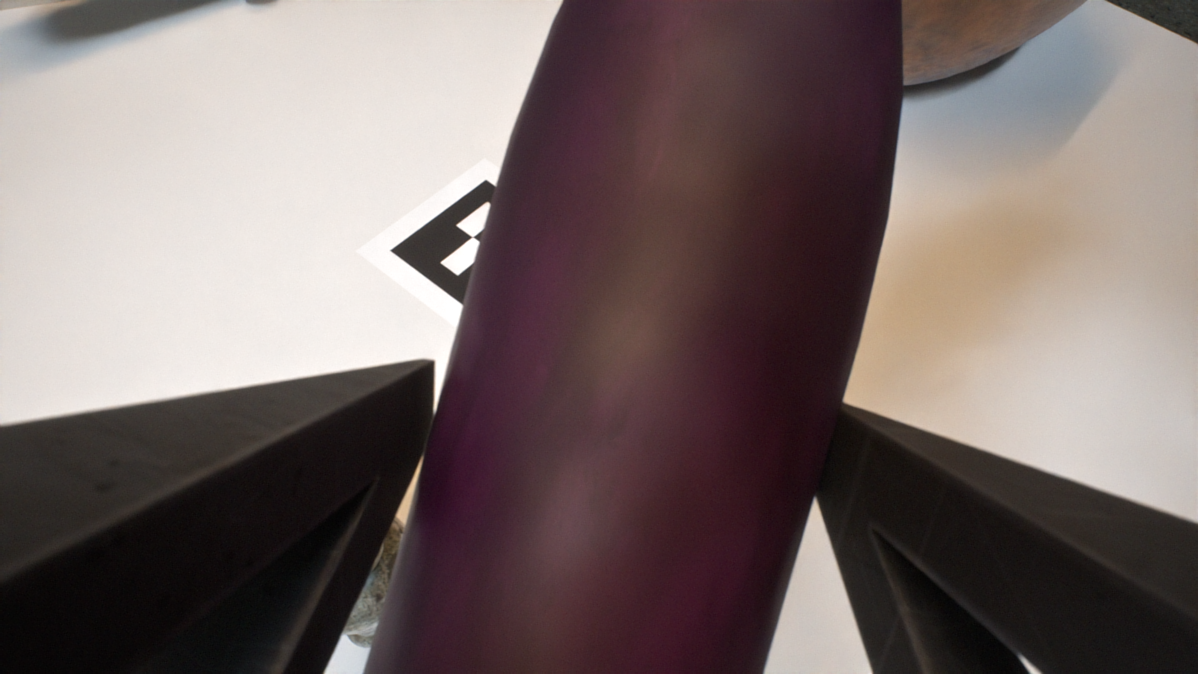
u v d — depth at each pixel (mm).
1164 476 410
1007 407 423
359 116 490
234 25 523
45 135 453
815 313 87
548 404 83
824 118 88
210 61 502
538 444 82
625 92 89
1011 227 499
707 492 80
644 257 85
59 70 482
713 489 81
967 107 561
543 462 81
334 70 510
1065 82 590
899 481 78
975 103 564
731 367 83
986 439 411
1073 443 415
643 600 78
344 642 323
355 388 78
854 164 90
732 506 81
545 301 87
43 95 470
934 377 429
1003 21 444
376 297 417
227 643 69
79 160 446
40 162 442
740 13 88
